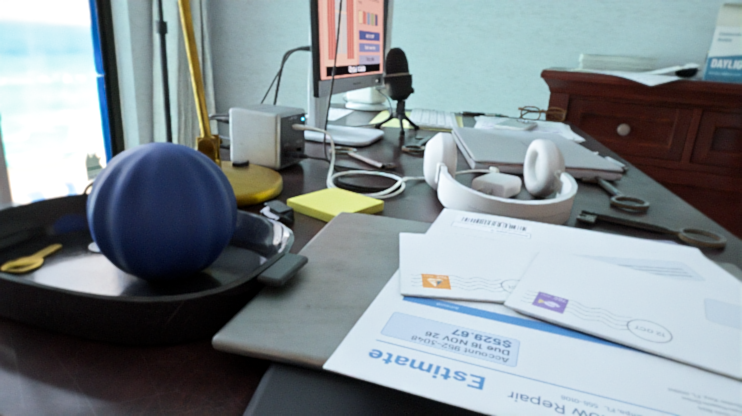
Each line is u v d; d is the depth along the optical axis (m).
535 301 0.309
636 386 0.242
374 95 1.391
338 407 0.238
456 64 2.153
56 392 0.259
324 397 0.244
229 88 2.626
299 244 0.464
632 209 0.630
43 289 0.290
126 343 0.298
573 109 1.600
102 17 2.107
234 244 0.437
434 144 0.638
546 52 2.007
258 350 0.265
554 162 0.624
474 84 2.146
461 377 0.241
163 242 0.324
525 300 0.309
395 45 2.231
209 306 0.298
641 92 1.499
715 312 0.308
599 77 1.512
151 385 0.268
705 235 0.549
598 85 1.531
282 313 0.298
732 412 0.228
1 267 0.370
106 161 2.261
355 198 0.576
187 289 0.360
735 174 1.479
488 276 0.344
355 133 0.981
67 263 0.388
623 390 0.239
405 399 0.246
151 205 0.318
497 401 0.226
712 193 1.523
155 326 0.292
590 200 0.666
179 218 0.327
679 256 0.401
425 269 0.348
